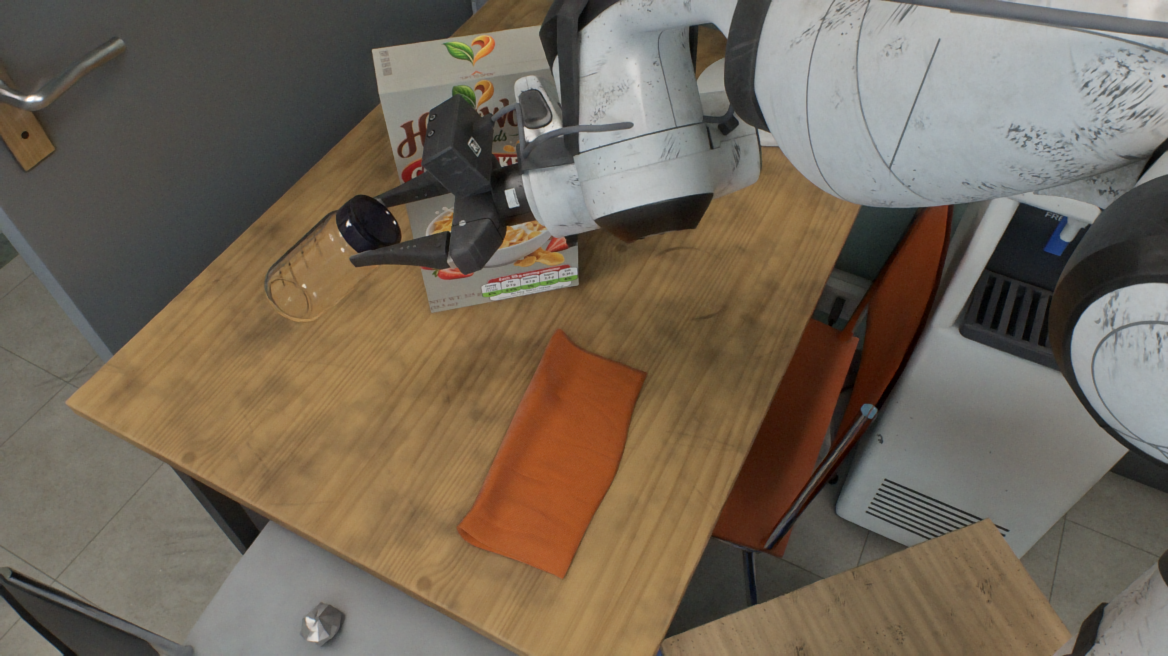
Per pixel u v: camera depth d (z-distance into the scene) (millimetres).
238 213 1223
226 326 1013
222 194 1180
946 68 315
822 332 1340
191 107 1078
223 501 1173
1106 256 253
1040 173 323
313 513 865
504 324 1012
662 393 951
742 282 1050
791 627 841
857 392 1106
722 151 605
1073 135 298
